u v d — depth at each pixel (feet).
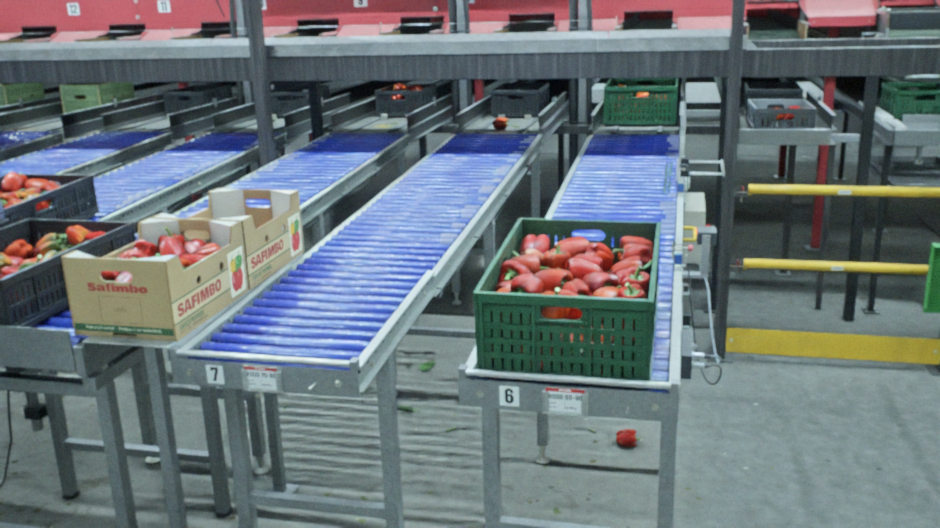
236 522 10.042
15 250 9.209
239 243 8.448
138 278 7.357
